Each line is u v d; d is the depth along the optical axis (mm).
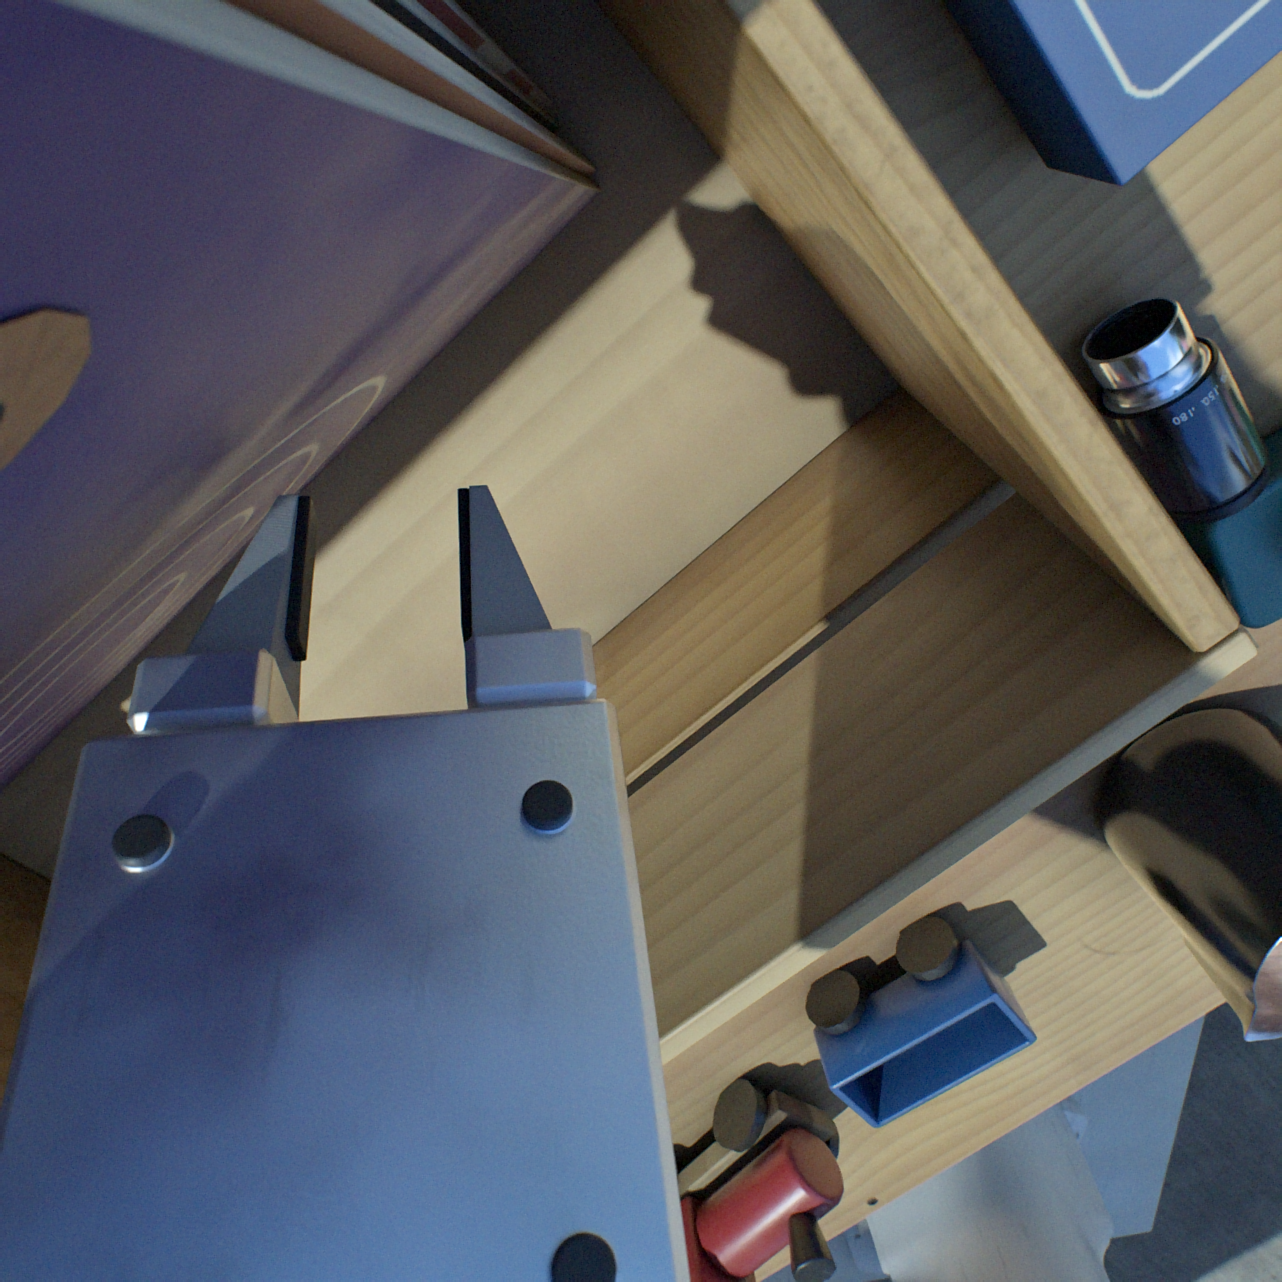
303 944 112
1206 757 425
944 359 200
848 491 330
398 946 113
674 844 275
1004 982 493
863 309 267
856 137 145
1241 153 340
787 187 217
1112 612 220
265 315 95
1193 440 344
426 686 391
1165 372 336
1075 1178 650
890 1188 606
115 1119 101
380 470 347
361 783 124
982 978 466
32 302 52
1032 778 208
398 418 340
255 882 116
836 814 240
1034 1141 652
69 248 50
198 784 123
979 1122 584
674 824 281
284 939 112
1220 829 402
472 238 165
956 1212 619
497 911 116
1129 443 357
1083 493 177
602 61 296
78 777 123
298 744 127
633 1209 99
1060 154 306
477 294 259
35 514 88
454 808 123
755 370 345
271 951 111
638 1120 104
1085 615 225
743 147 234
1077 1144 681
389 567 365
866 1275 790
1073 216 344
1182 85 275
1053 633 228
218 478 159
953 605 258
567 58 295
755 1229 503
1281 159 342
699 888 257
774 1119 521
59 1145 99
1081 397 168
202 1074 104
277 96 55
